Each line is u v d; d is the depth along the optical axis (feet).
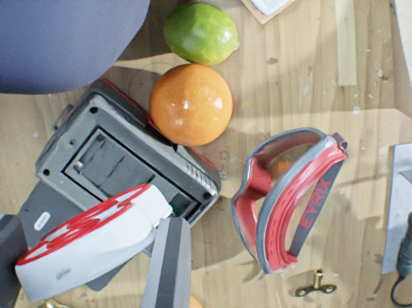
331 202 1.676
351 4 1.418
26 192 1.547
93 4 0.389
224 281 1.757
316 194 1.644
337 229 1.723
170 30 1.263
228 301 1.796
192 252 1.694
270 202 1.379
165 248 0.382
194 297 1.772
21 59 0.366
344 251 1.765
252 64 1.465
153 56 1.426
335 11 1.423
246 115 1.525
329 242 1.741
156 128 1.403
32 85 0.393
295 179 1.367
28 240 1.605
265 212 1.389
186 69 1.279
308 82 1.504
